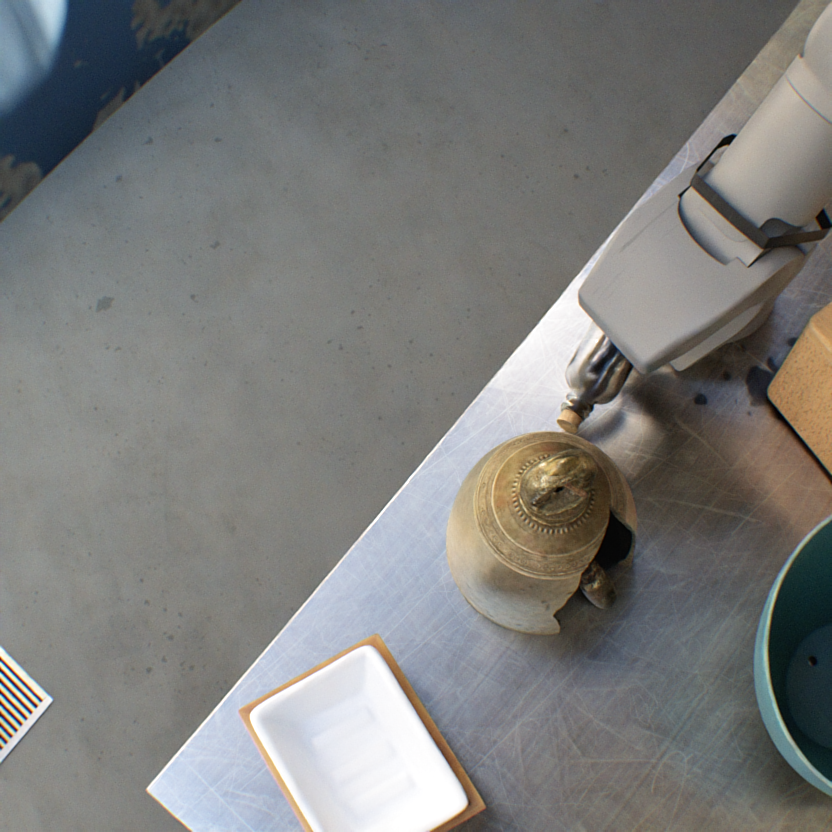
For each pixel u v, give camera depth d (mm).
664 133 1843
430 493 686
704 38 1939
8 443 1659
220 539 1578
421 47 1950
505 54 1934
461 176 1821
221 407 1665
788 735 495
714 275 564
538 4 1987
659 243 575
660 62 1914
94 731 1465
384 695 596
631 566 660
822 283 735
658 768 607
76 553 1578
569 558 570
